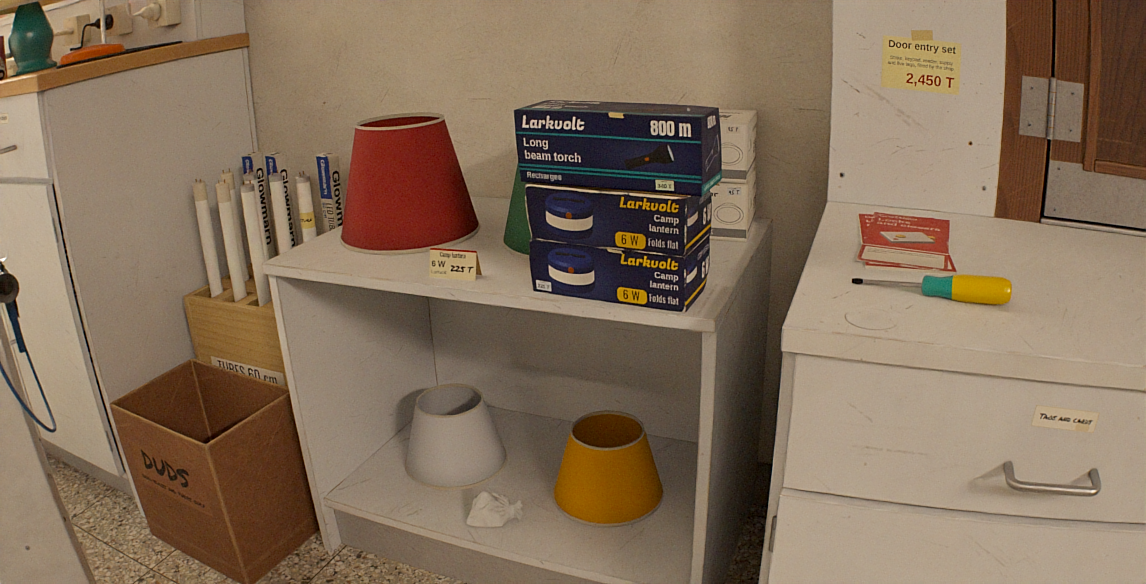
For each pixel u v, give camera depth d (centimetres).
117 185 133.9
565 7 131.6
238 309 140.6
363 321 142.3
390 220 118.7
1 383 71.1
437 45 143.6
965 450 67.1
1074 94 88.6
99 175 129.6
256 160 153.9
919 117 99.4
